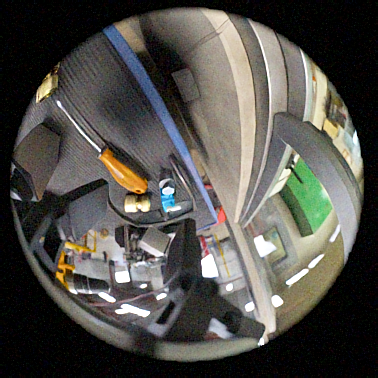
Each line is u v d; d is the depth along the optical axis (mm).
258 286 373
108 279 12935
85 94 52
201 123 367
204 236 6646
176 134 124
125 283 15954
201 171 1703
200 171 1697
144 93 82
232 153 228
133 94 79
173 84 201
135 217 278
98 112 77
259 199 243
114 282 13668
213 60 77
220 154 333
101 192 57
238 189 300
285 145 96
